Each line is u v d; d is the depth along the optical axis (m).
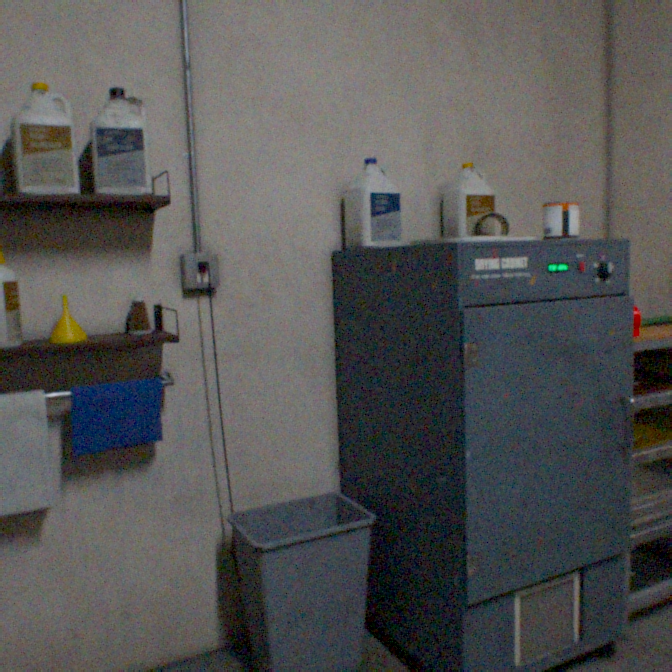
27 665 1.897
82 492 1.928
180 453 2.053
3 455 1.711
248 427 2.149
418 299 1.782
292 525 2.107
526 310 1.706
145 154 1.753
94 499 1.946
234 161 2.053
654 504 2.139
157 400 1.887
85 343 1.700
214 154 2.022
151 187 1.778
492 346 1.664
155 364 1.995
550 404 1.773
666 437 2.382
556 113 2.637
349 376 2.184
